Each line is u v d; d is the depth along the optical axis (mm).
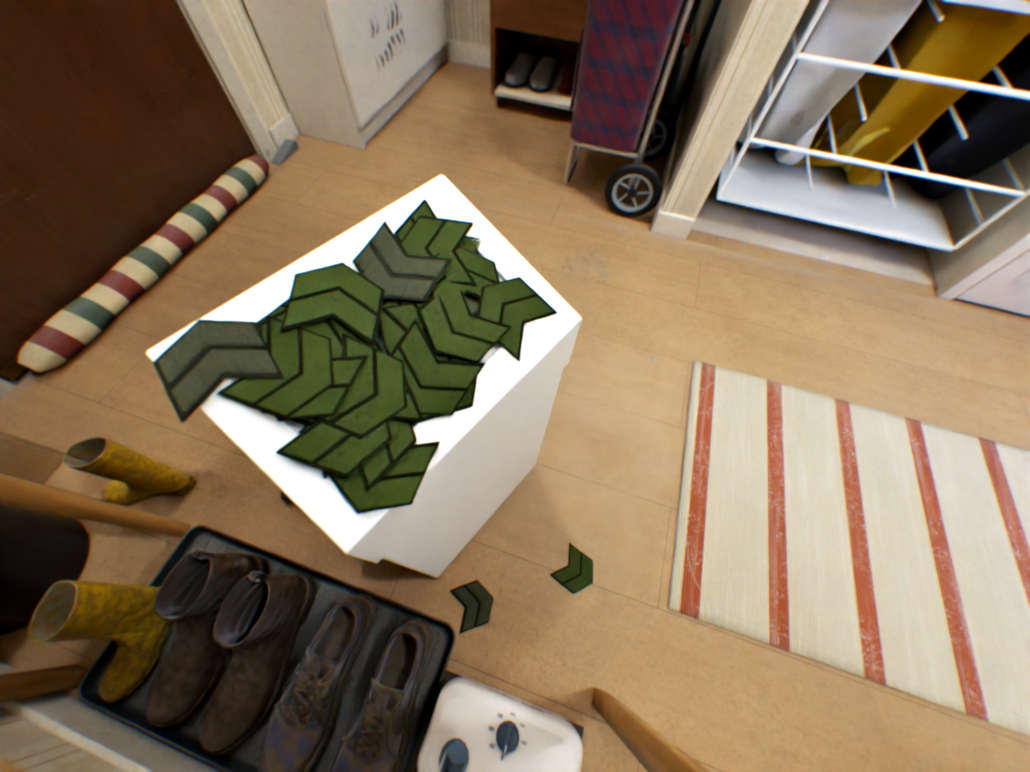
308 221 1193
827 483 829
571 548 751
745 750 614
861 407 924
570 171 1340
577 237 1195
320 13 1068
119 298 967
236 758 587
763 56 814
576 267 1131
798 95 1012
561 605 705
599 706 594
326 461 289
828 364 988
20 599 623
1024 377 987
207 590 565
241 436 286
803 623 699
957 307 1099
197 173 1136
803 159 1162
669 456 853
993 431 908
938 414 926
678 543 760
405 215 374
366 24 1200
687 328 1032
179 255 1076
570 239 1189
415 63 1497
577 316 402
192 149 1104
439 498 401
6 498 472
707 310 1065
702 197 1092
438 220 378
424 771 540
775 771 603
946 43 834
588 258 1151
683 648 679
